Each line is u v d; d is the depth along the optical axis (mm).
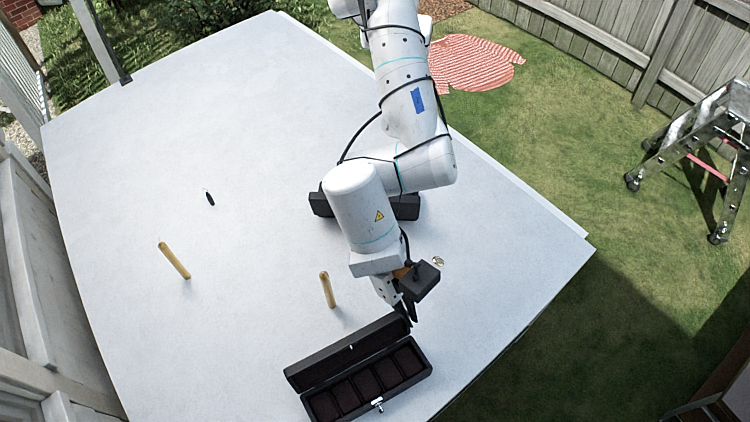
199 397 914
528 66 3019
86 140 1480
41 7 4355
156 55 3264
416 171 730
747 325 1719
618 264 1987
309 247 1172
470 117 2662
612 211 2191
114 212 1257
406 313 872
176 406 897
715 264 1950
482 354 977
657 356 1678
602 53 2882
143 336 1005
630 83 2808
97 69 3214
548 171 2375
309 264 1139
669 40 2269
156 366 957
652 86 2566
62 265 1475
